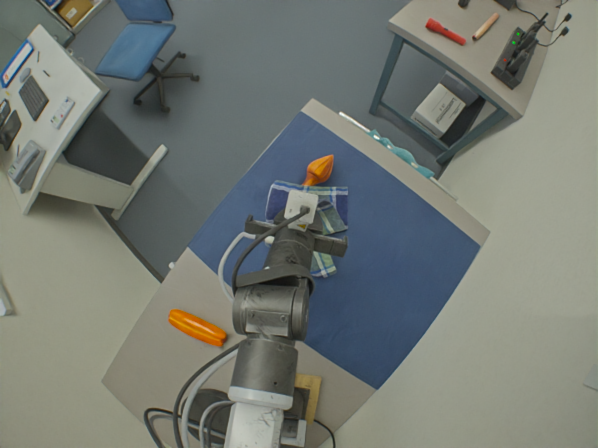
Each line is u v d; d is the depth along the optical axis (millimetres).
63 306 628
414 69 1622
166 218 1457
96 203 1199
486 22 800
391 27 833
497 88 771
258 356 197
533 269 346
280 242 318
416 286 534
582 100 428
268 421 167
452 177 1192
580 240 277
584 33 524
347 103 1573
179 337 513
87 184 1069
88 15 1736
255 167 573
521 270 373
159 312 521
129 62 1120
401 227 554
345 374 504
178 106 1576
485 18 832
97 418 409
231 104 1573
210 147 1527
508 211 535
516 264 396
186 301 527
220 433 283
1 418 202
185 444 151
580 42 535
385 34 1672
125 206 1440
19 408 253
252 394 172
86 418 382
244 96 1582
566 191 365
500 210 574
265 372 187
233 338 515
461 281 539
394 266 541
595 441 98
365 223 555
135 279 1161
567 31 663
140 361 499
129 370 493
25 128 791
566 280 265
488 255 505
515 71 722
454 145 1258
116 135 1549
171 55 1652
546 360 215
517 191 545
